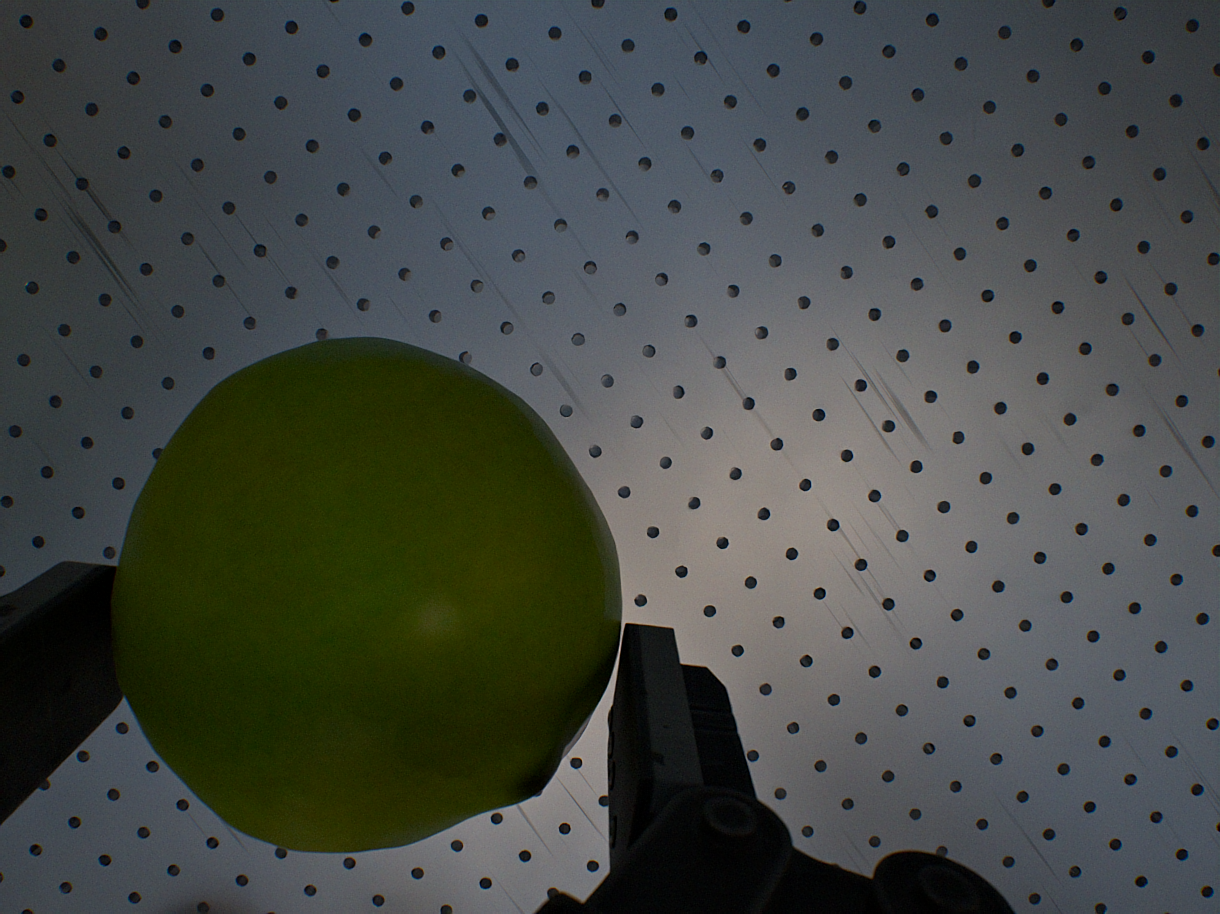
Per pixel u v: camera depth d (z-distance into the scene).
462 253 0.404
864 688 0.423
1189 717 0.426
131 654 0.097
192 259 0.403
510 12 0.395
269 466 0.093
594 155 0.401
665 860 0.071
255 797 0.091
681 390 0.422
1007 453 0.414
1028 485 0.415
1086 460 0.415
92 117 0.398
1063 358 0.411
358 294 0.405
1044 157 0.403
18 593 0.102
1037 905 0.433
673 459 0.413
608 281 0.406
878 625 0.420
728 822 0.075
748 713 0.423
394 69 0.397
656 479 0.414
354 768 0.090
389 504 0.091
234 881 0.428
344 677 0.087
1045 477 0.415
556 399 0.410
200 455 0.098
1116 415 0.413
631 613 0.419
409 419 0.098
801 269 0.406
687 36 0.397
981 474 0.426
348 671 0.087
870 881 0.079
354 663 0.087
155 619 0.093
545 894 0.430
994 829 0.429
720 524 0.416
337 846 0.100
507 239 0.404
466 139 0.400
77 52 0.395
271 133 0.399
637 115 0.400
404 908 0.430
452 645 0.090
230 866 0.427
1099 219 0.406
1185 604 0.421
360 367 0.104
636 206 0.403
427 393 0.103
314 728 0.088
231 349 0.407
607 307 0.407
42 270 0.403
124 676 0.099
